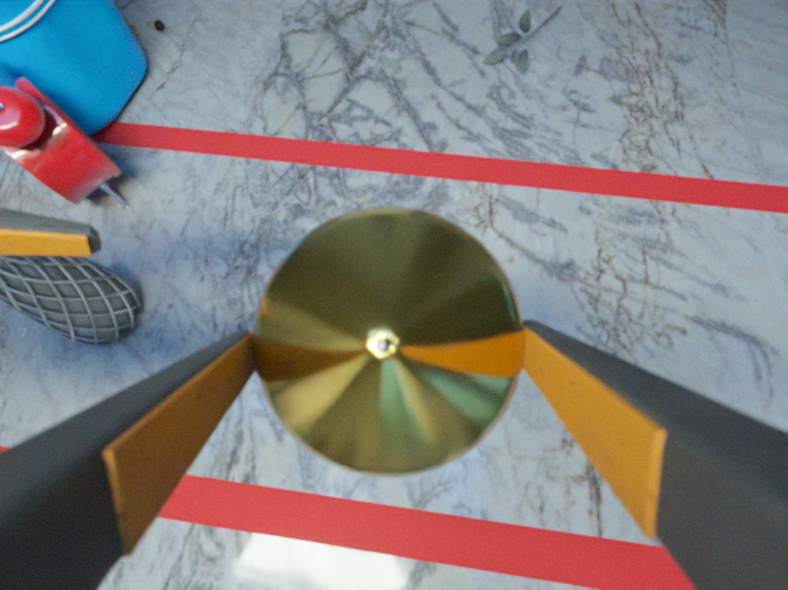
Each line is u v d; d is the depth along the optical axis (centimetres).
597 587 33.9
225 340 9.8
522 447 38.2
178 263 47.1
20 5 41.0
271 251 47.2
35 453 5.0
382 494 37.2
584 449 7.1
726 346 40.9
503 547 35.2
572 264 44.9
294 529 36.4
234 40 61.0
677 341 41.3
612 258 45.0
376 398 8.7
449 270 9.4
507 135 52.1
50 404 41.6
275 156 52.4
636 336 41.6
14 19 41.1
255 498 37.5
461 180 49.8
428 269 9.2
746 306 42.3
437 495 37.0
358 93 55.9
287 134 53.7
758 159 49.1
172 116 55.8
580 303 43.2
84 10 47.0
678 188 48.0
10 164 53.8
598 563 34.5
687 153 49.8
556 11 59.1
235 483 38.1
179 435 6.8
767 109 51.8
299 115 54.9
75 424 5.8
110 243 48.6
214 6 64.2
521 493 36.7
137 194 51.1
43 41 43.9
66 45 46.0
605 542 35.0
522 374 40.7
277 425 39.9
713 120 51.5
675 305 42.7
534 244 46.1
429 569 34.9
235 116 55.3
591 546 35.0
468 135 52.3
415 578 34.7
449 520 36.2
